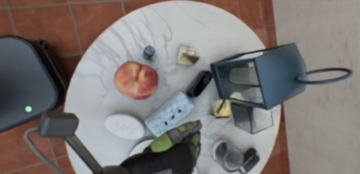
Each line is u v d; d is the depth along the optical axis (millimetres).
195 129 249
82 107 358
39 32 906
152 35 396
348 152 1024
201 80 404
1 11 846
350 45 905
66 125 132
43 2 902
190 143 227
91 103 363
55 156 971
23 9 876
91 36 989
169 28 408
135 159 184
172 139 220
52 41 928
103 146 377
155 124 363
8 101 692
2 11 848
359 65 886
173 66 418
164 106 389
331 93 1048
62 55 949
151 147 204
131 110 392
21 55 695
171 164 197
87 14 974
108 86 372
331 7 950
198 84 402
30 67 709
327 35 1000
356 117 948
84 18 971
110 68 371
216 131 472
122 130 364
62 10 933
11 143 898
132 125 369
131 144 398
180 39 419
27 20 885
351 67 922
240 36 476
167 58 411
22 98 707
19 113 707
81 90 355
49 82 735
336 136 1072
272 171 1546
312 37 1085
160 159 192
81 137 362
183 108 379
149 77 324
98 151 375
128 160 184
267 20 1386
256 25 1371
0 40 669
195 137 249
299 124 1317
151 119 373
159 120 365
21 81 702
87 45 986
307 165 1324
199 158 460
